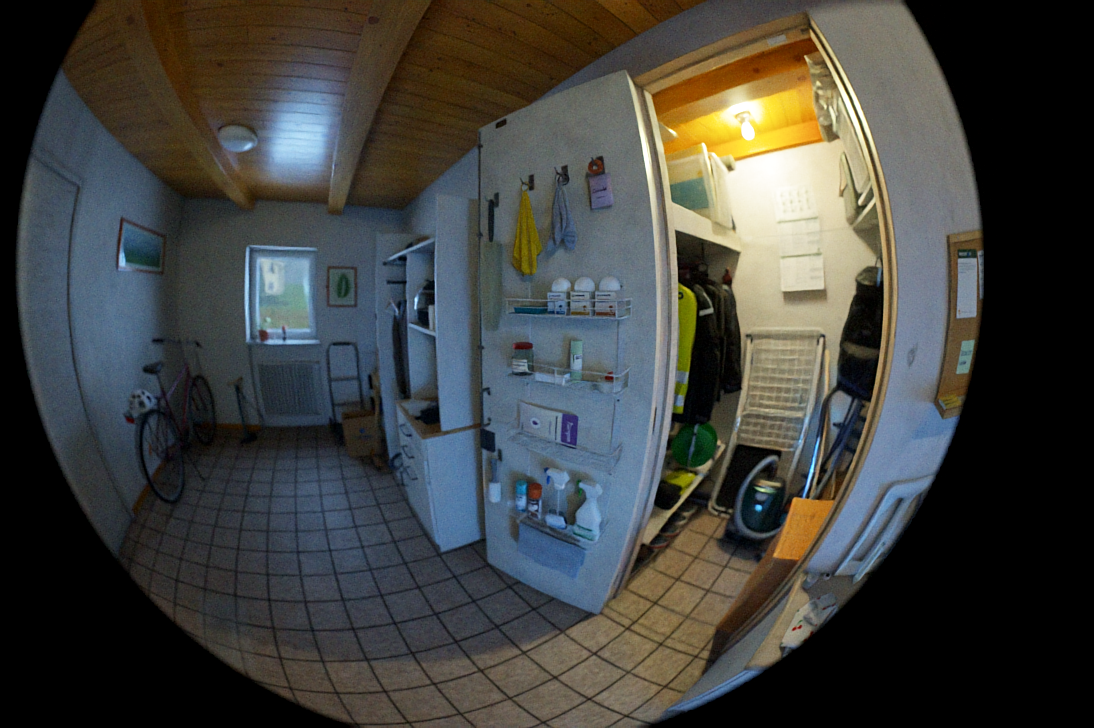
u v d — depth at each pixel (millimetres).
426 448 1232
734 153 1455
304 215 2707
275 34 651
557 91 1194
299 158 1720
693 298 1059
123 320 878
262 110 1086
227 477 1261
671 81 813
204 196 1999
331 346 2778
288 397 2520
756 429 1268
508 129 1143
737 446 1325
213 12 399
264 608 349
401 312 1916
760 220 1397
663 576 788
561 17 776
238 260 2286
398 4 598
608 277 785
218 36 517
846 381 615
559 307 867
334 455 2115
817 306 1051
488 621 667
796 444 985
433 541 1262
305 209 2715
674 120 1195
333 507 1408
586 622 608
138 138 750
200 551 439
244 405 2148
